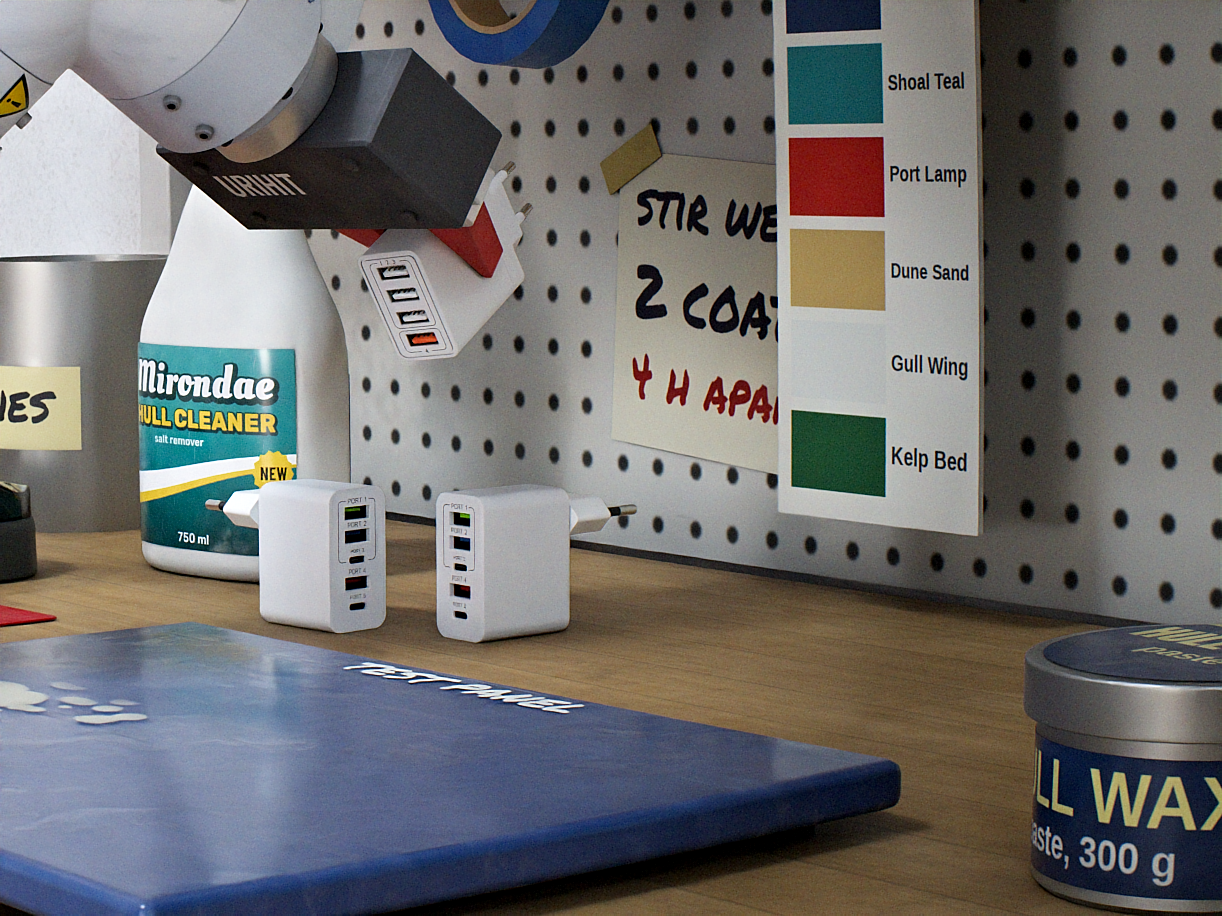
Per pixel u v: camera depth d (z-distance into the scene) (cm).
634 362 138.0
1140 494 112.0
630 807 76.3
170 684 96.4
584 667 108.8
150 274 152.0
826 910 72.6
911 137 113.2
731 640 113.4
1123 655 73.1
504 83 145.6
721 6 132.1
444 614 116.6
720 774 79.8
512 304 145.7
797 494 119.3
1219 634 75.3
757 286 130.7
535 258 144.1
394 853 72.3
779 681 104.4
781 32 119.2
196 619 122.6
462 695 93.0
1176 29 109.6
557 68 142.1
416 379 152.6
